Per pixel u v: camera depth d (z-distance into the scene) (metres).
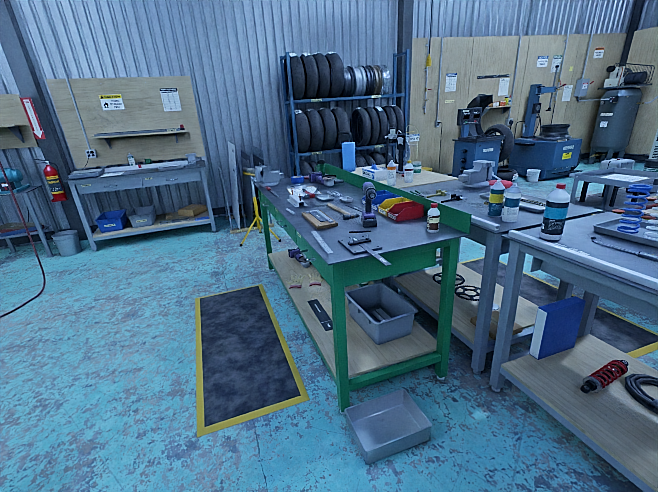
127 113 4.540
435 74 5.813
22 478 1.613
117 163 4.690
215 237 4.539
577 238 1.504
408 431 1.688
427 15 5.507
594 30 6.698
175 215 4.927
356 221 1.920
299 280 2.789
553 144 5.957
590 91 7.076
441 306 1.819
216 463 1.605
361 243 1.568
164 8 4.365
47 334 2.687
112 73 4.406
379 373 1.813
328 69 4.672
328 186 2.783
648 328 2.305
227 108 4.998
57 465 1.658
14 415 1.962
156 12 4.352
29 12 3.982
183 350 2.388
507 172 6.689
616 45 6.900
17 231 4.151
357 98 5.045
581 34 6.534
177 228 5.012
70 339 2.604
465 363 2.098
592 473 1.467
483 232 1.744
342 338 1.622
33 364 2.363
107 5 4.179
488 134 5.733
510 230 1.651
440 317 1.846
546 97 6.755
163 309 2.916
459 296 2.430
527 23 6.154
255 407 1.875
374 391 1.937
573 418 1.483
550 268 1.560
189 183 5.143
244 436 1.725
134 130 4.628
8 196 4.476
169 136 4.788
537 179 6.191
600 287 1.373
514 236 1.549
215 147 5.118
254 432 1.743
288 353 2.277
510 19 6.017
